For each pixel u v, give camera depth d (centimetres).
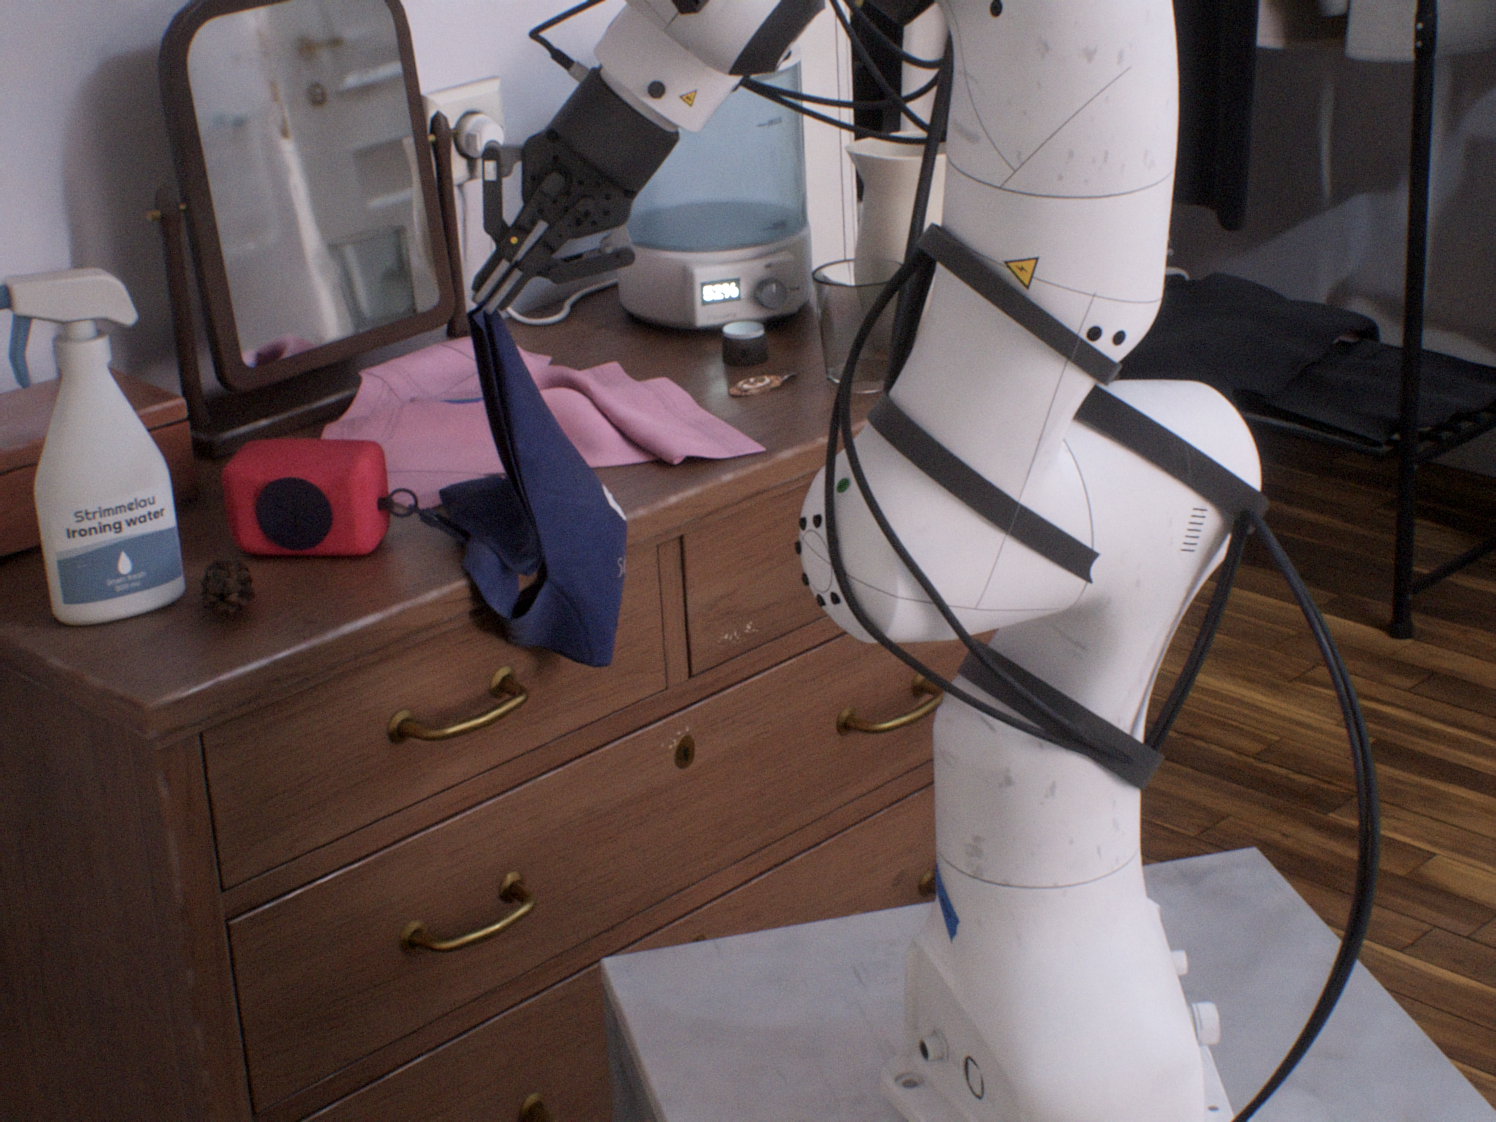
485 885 195.8
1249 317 401.2
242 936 181.0
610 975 167.0
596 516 192.3
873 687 221.6
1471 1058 282.5
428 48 231.5
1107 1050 143.4
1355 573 400.2
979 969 147.1
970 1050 147.7
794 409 214.2
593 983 206.2
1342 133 435.1
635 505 196.8
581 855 202.1
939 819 148.9
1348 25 373.8
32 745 185.1
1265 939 167.0
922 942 151.4
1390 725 353.9
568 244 247.9
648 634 201.6
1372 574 399.5
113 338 216.3
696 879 211.8
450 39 233.0
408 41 219.8
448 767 190.5
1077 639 144.2
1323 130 437.4
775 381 219.4
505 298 186.1
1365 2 373.2
